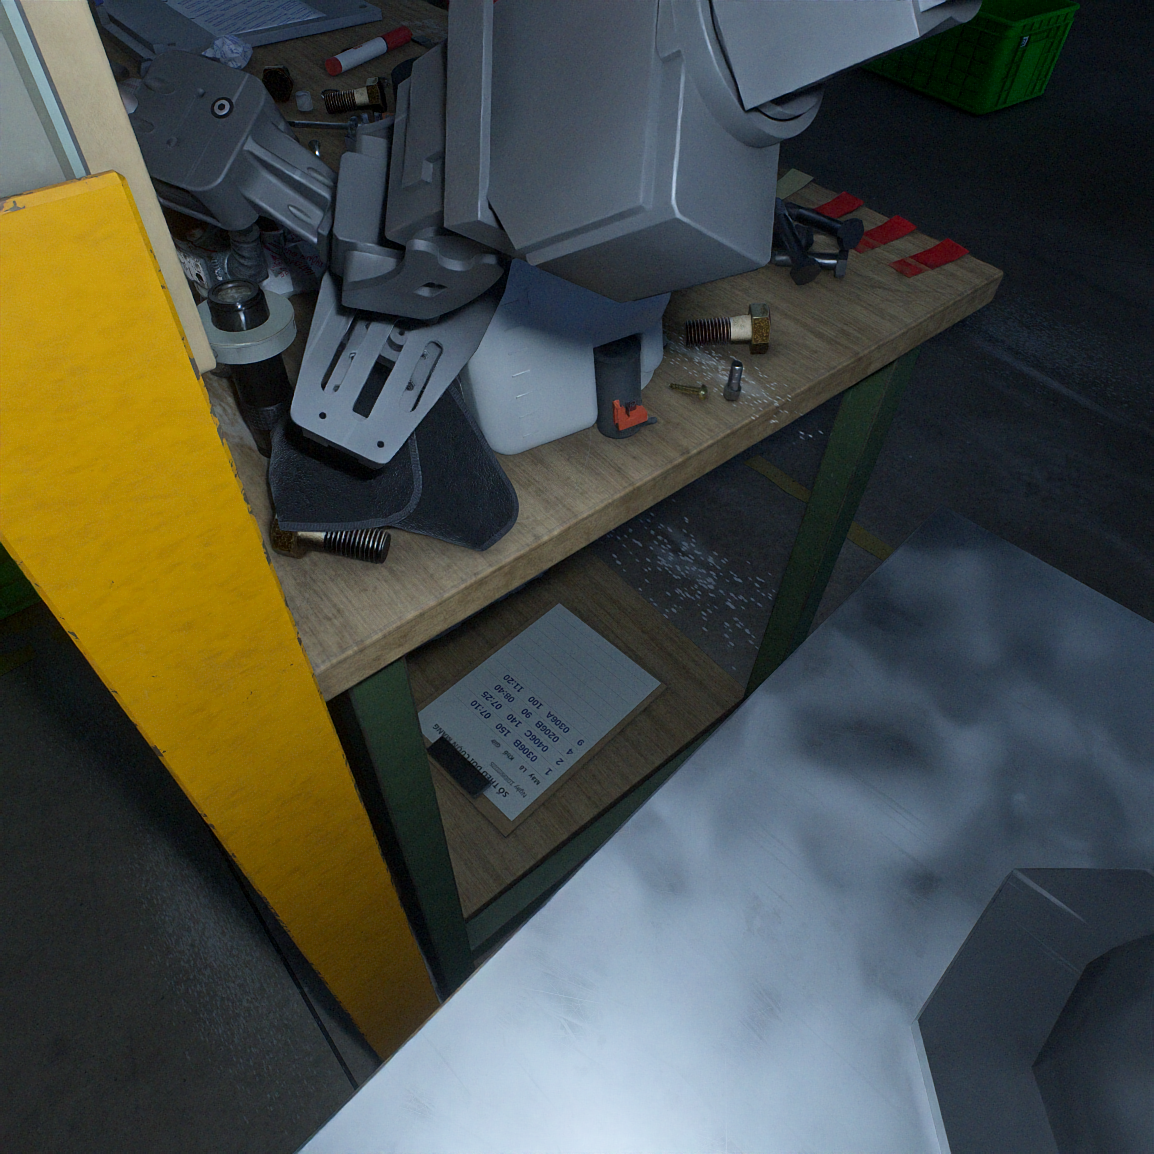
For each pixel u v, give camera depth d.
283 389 0.480
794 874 0.369
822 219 0.659
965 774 0.403
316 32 1.010
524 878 1.024
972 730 0.419
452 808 1.081
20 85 0.192
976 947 0.342
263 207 0.296
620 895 0.361
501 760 1.123
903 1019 0.332
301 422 0.325
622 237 0.171
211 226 0.467
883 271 0.678
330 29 1.018
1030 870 0.364
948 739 0.416
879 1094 0.315
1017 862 0.375
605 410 0.514
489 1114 0.307
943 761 0.407
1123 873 0.364
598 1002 0.333
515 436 0.492
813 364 0.591
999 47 2.918
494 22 0.200
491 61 0.192
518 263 0.412
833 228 0.651
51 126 0.203
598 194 0.169
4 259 0.206
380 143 0.275
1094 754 0.412
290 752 0.409
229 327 0.439
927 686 0.436
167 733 0.344
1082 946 0.343
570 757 1.129
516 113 0.191
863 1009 0.334
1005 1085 0.310
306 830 0.463
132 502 0.269
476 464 0.457
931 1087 0.311
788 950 0.348
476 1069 0.316
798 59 0.146
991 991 0.331
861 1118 0.309
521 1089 0.312
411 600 0.441
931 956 0.348
